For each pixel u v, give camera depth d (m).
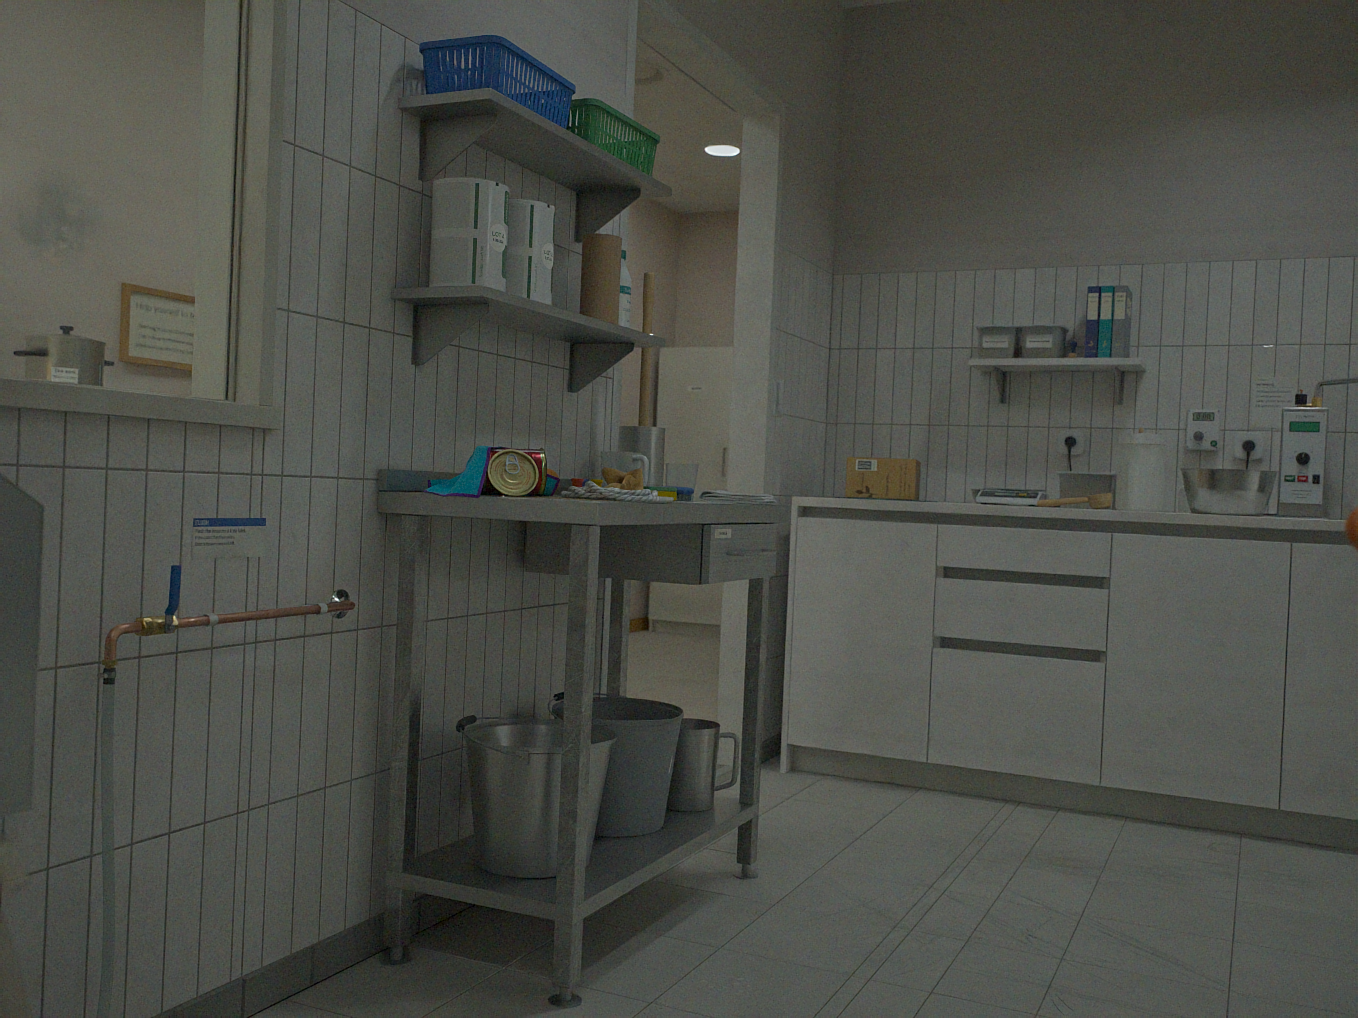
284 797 2.093
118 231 4.148
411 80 2.312
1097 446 4.162
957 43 4.366
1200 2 4.041
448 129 2.326
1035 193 4.251
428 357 2.341
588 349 2.862
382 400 2.276
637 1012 2.122
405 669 2.275
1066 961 2.447
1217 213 4.014
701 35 3.432
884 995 2.239
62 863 1.710
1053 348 4.065
